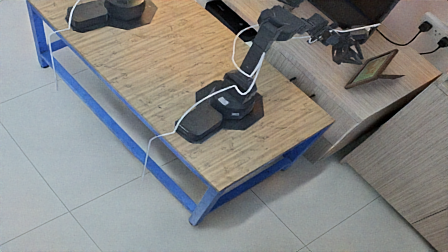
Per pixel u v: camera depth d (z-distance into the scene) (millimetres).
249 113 1551
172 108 1524
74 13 1595
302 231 1888
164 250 1762
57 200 1793
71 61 2133
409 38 1828
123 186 1867
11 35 2155
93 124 1987
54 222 1747
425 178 1689
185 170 1946
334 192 2002
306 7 1823
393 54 1594
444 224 1740
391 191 1880
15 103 1977
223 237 1825
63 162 1878
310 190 1990
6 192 1775
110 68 1566
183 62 1626
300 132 1555
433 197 1709
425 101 1496
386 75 1626
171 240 1786
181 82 1582
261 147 1502
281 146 1516
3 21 2190
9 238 1687
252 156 1480
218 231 1834
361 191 2025
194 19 1737
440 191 1664
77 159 1894
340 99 1614
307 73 1667
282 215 1911
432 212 1757
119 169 1902
